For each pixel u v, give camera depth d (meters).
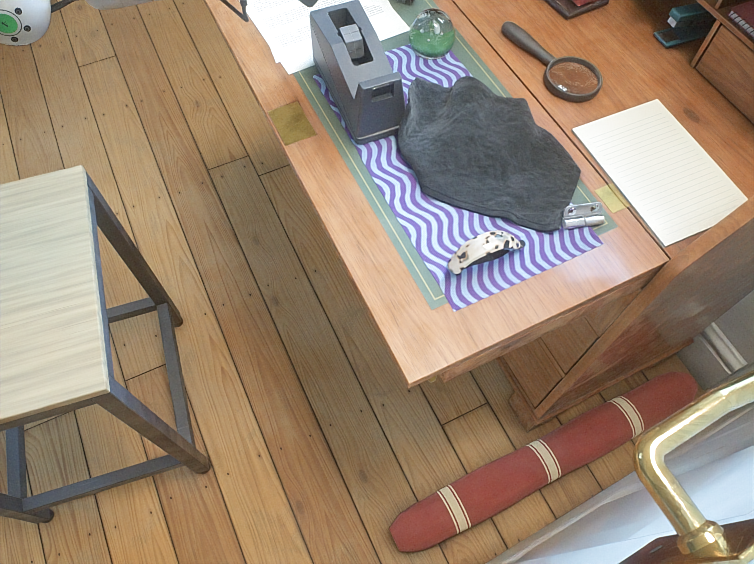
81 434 1.329
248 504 1.261
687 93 0.844
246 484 1.281
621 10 0.932
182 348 1.434
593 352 0.935
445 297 0.679
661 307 0.818
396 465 1.305
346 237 0.718
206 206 1.640
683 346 1.343
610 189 0.756
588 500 1.239
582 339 0.951
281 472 1.295
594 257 0.707
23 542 1.217
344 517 1.251
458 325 0.662
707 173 0.766
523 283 0.689
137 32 1.990
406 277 0.691
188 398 1.374
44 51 1.941
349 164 0.772
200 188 1.670
